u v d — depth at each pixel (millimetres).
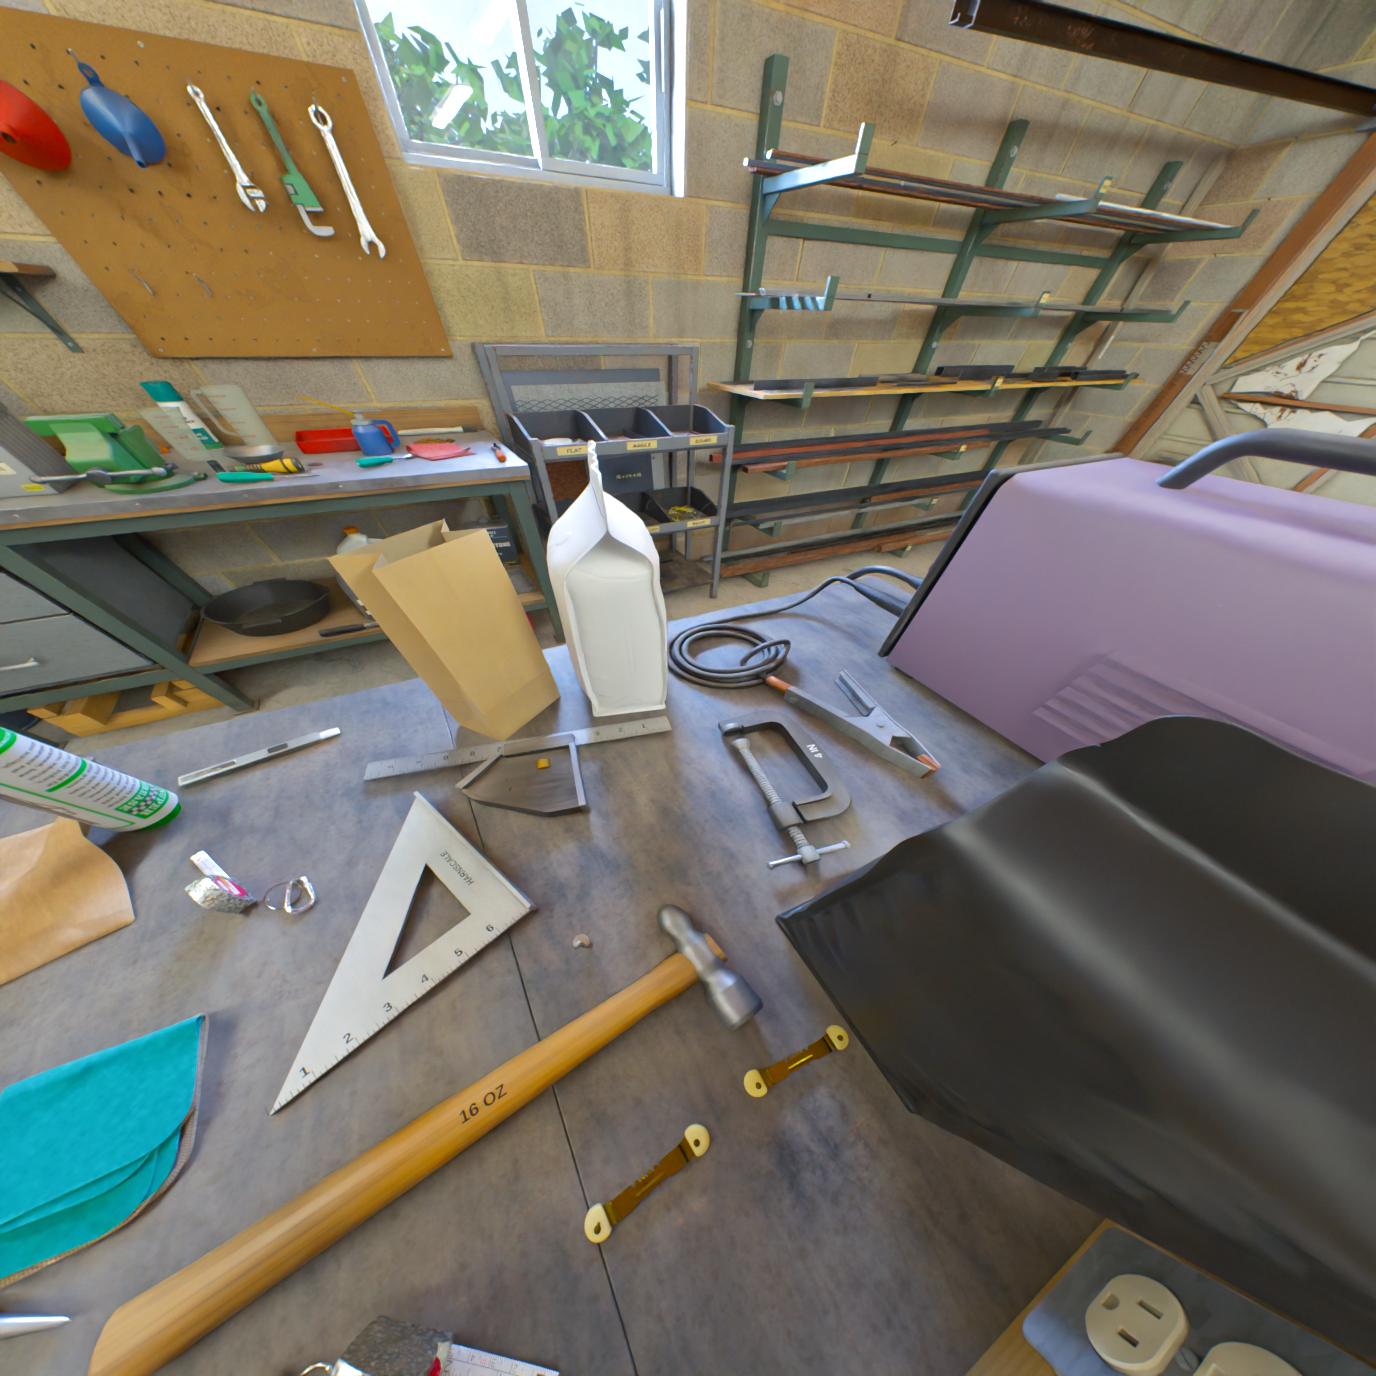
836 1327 208
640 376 1735
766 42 1216
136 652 1309
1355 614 256
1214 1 1553
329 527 1709
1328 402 2122
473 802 421
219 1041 282
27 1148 237
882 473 2646
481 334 1449
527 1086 254
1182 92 1738
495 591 378
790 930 332
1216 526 294
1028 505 372
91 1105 250
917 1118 263
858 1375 199
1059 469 393
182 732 479
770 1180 243
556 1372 196
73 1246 217
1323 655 273
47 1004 294
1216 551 292
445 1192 236
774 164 1294
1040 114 1604
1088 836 125
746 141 1351
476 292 1368
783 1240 227
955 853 140
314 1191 224
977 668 480
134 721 1524
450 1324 206
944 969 163
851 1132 258
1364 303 1928
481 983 309
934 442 2307
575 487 1937
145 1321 192
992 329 2230
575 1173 243
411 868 361
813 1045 283
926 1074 215
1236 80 1407
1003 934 131
